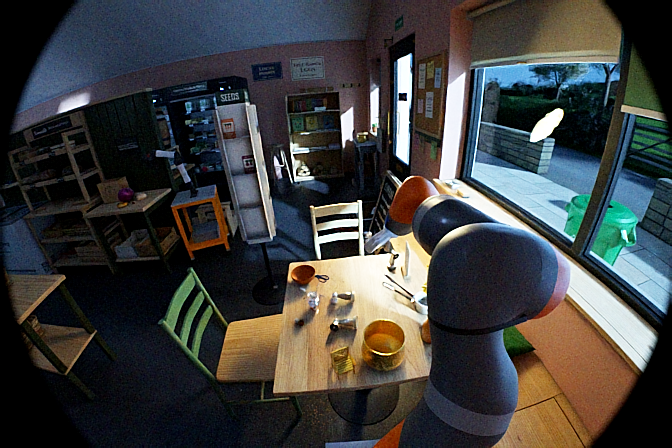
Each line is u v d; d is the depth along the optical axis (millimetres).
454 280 288
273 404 1308
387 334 875
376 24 3306
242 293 2175
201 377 1448
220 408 1272
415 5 1946
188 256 2739
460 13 1448
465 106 1746
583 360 741
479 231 301
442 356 307
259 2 3199
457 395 284
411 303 1034
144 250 2345
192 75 4142
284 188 4591
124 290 2207
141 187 2505
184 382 1407
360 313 1006
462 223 435
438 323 307
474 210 450
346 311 1020
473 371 274
